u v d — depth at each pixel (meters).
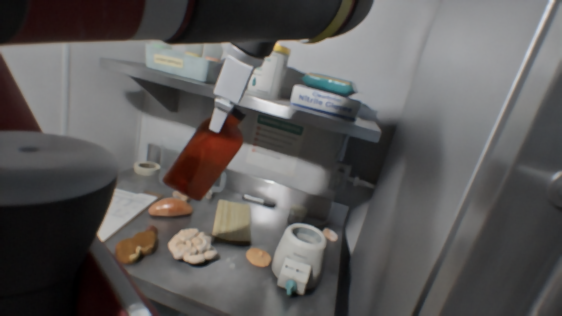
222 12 0.193
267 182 1.153
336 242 1.001
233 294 0.669
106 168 0.157
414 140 0.676
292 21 0.253
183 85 0.844
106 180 0.155
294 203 1.145
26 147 0.153
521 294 0.305
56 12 0.134
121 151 1.190
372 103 1.016
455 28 0.614
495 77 0.365
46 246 0.136
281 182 1.164
